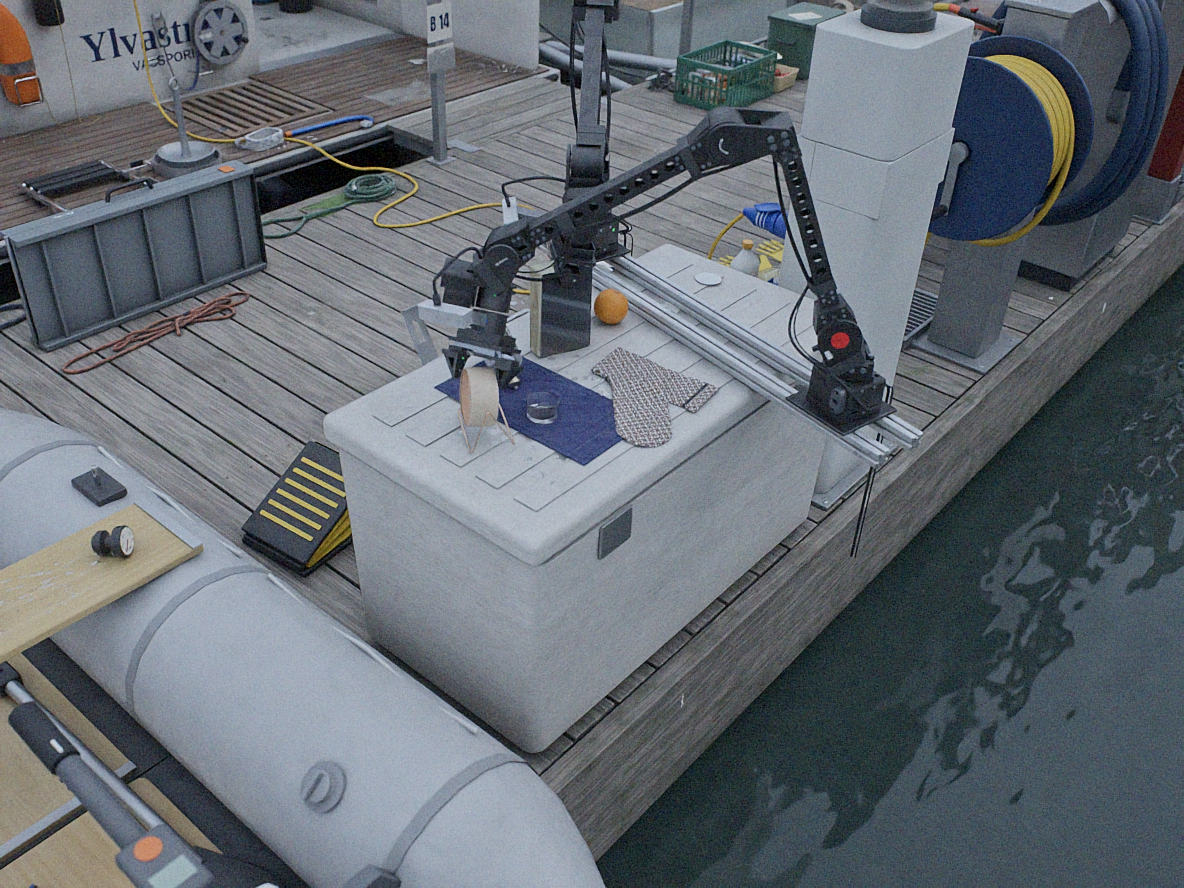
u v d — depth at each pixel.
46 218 3.066
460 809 1.573
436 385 2.043
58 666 2.188
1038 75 2.741
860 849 2.450
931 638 2.990
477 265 1.785
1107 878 2.415
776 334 2.247
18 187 3.979
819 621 2.814
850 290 2.420
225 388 3.029
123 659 1.889
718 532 2.233
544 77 5.395
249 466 2.750
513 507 1.767
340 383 3.072
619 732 2.118
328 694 1.727
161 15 4.686
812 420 1.975
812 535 2.618
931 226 2.882
